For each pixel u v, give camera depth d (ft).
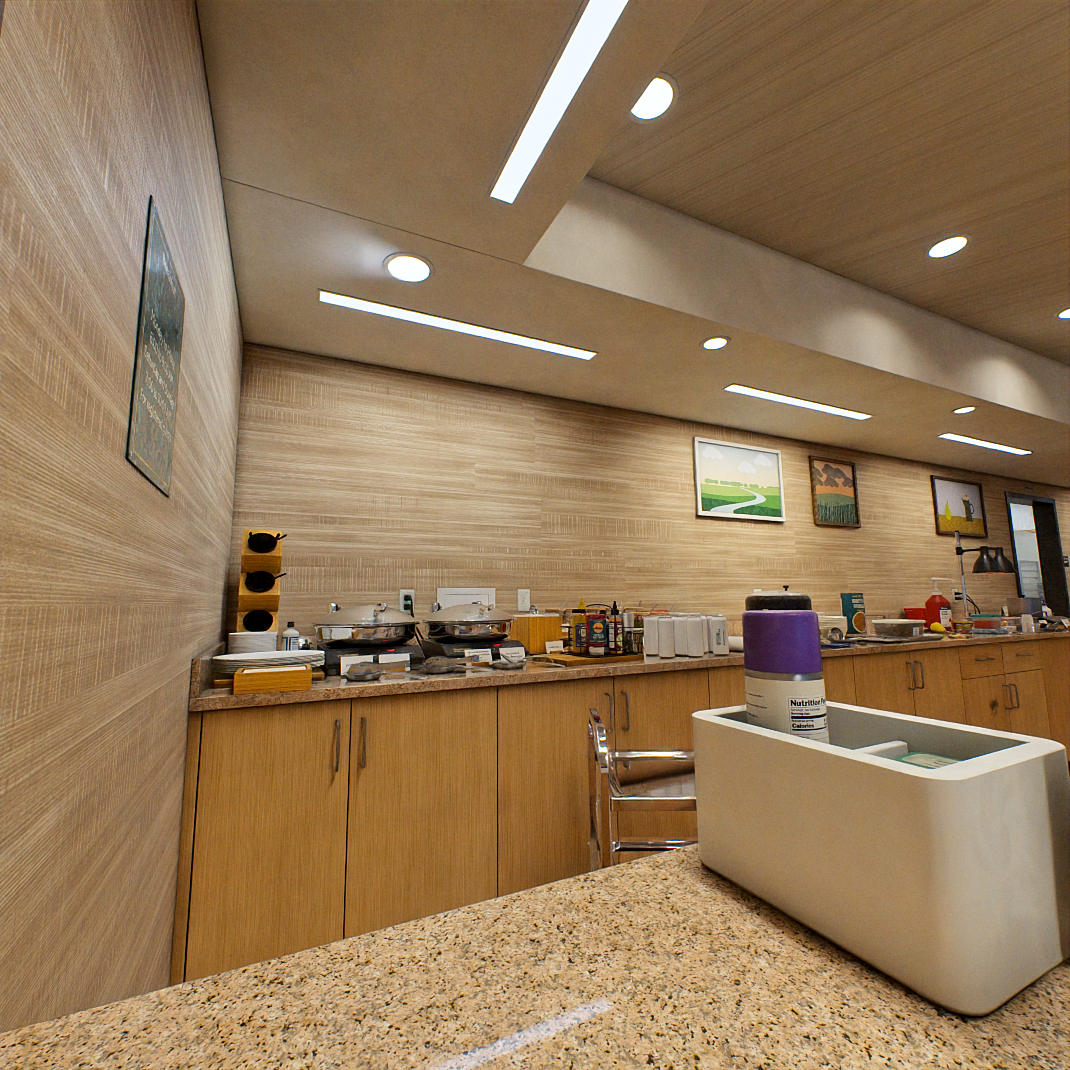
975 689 9.658
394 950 1.185
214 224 4.511
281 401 7.737
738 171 6.521
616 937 1.221
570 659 6.457
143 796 3.032
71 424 1.775
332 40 3.559
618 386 9.369
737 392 9.670
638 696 6.458
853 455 13.555
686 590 10.617
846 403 10.323
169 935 4.084
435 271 6.054
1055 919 1.109
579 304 6.763
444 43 3.587
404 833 5.100
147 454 2.699
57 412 1.664
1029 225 7.535
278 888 4.598
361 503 8.056
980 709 9.650
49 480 1.632
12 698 1.471
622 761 5.047
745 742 1.416
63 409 1.706
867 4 4.702
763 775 1.361
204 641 5.179
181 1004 1.032
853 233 7.656
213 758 4.509
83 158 1.763
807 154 6.283
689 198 6.950
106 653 2.254
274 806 4.660
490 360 8.300
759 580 11.543
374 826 4.992
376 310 6.823
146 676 2.961
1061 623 12.497
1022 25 4.891
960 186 6.803
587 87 3.907
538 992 1.052
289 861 4.659
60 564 1.743
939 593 11.879
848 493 13.222
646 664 6.469
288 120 4.143
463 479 8.826
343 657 5.728
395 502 8.284
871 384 9.417
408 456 8.465
